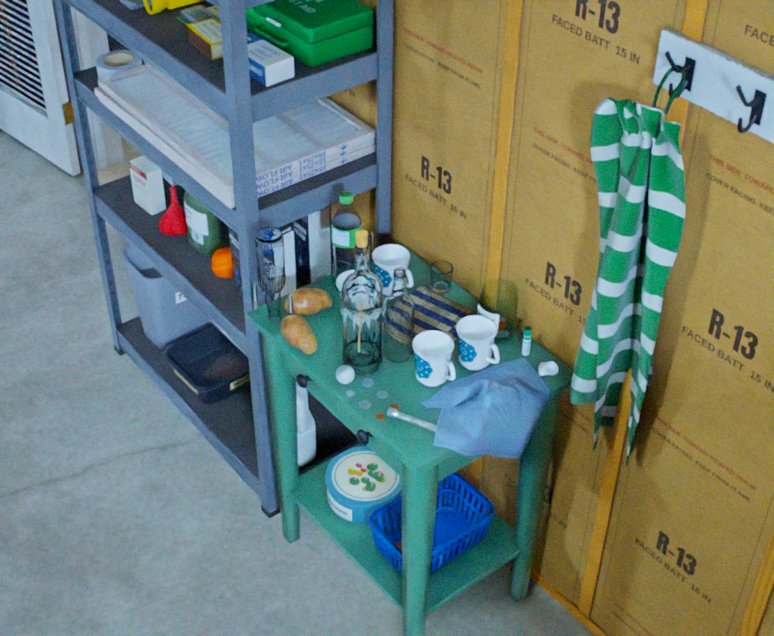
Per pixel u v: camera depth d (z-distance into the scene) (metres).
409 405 2.337
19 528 3.032
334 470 2.837
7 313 3.745
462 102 2.409
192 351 3.403
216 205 2.586
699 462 2.244
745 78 1.787
